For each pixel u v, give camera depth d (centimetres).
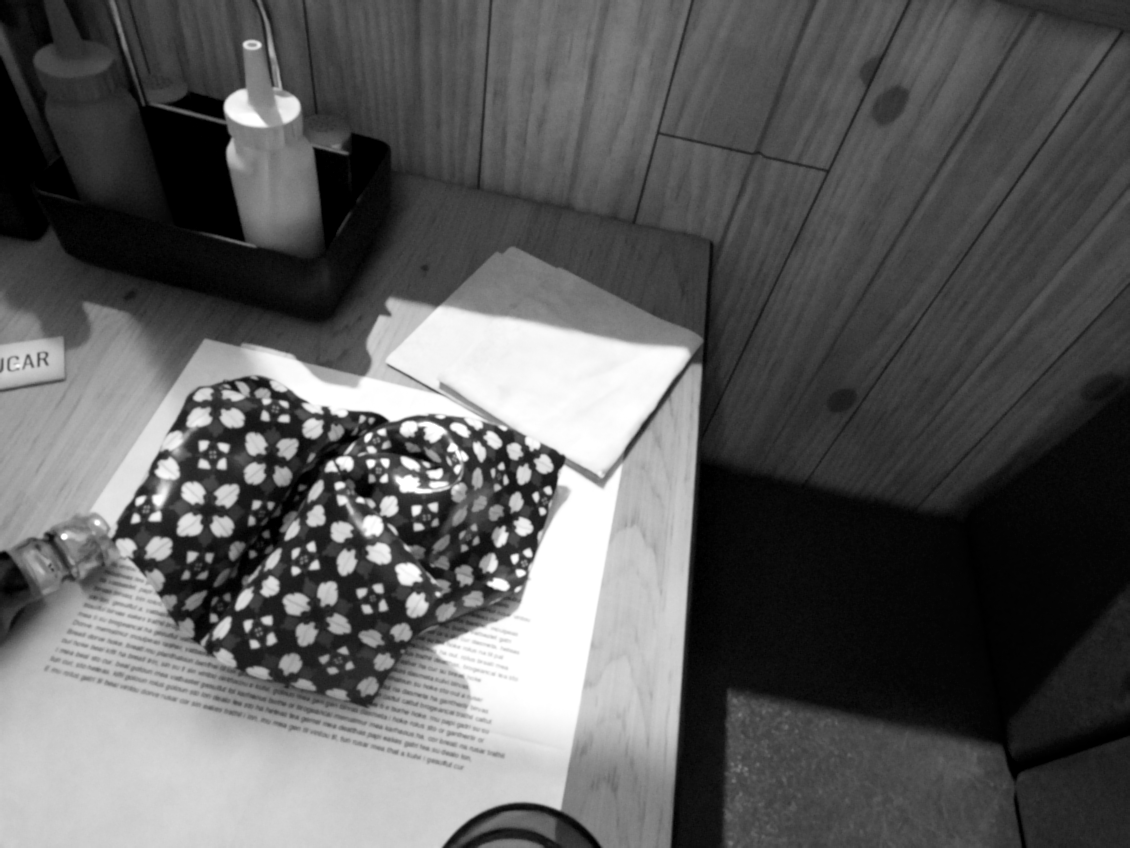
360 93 64.2
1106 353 73.4
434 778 39.8
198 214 59.5
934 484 92.2
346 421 46.1
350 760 39.7
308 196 50.8
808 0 53.7
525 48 59.2
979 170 61.4
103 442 48.4
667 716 43.5
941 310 72.4
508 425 53.3
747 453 92.9
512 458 47.9
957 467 89.2
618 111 62.0
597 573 48.0
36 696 39.3
